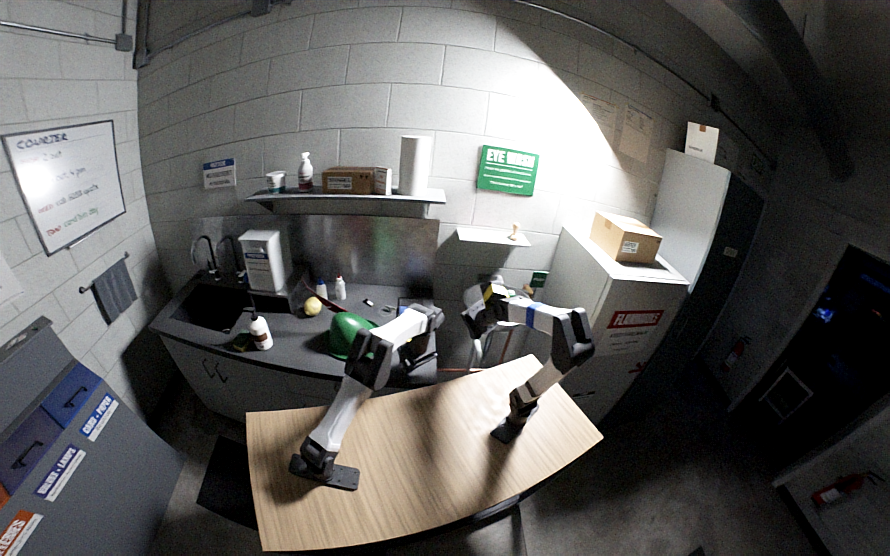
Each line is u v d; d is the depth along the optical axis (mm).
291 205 1202
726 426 1281
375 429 733
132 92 601
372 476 591
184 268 1319
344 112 1009
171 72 664
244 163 1060
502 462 664
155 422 968
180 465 825
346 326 981
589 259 1065
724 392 1563
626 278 907
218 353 866
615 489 1133
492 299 840
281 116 975
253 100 903
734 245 835
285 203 1194
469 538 962
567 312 597
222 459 1040
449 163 1157
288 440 627
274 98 921
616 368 1184
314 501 478
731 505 632
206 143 958
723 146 708
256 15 630
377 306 1282
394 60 903
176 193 1059
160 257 1254
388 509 506
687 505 811
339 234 1281
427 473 623
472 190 1222
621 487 1134
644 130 1036
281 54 805
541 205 1264
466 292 1267
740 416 1311
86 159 448
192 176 1033
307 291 1310
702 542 520
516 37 846
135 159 830
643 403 1476
